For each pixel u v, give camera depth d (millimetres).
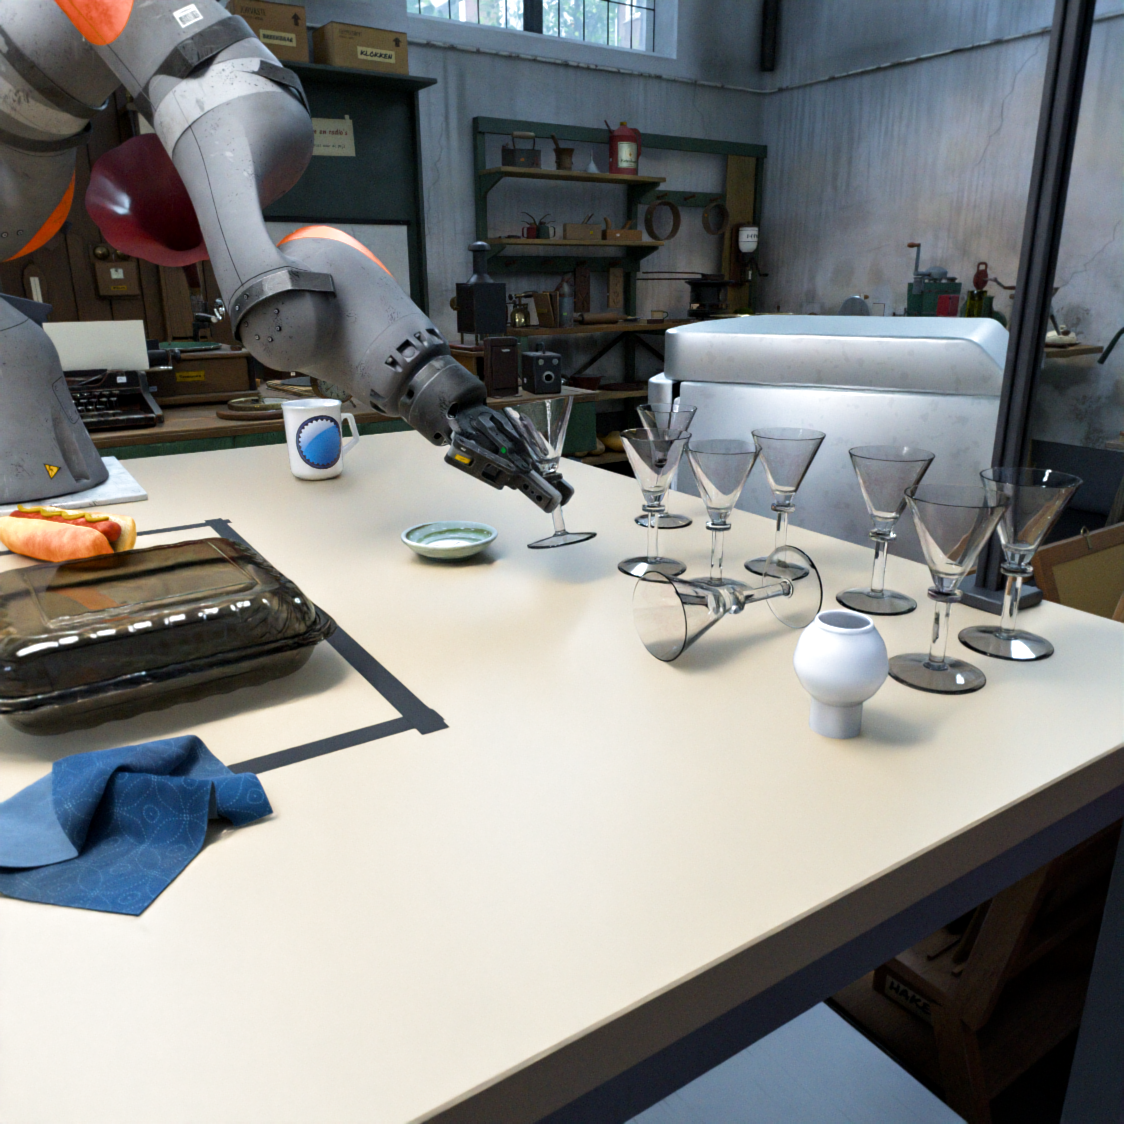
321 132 3974
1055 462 4283
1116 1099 741
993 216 4330
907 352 1495
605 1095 367
